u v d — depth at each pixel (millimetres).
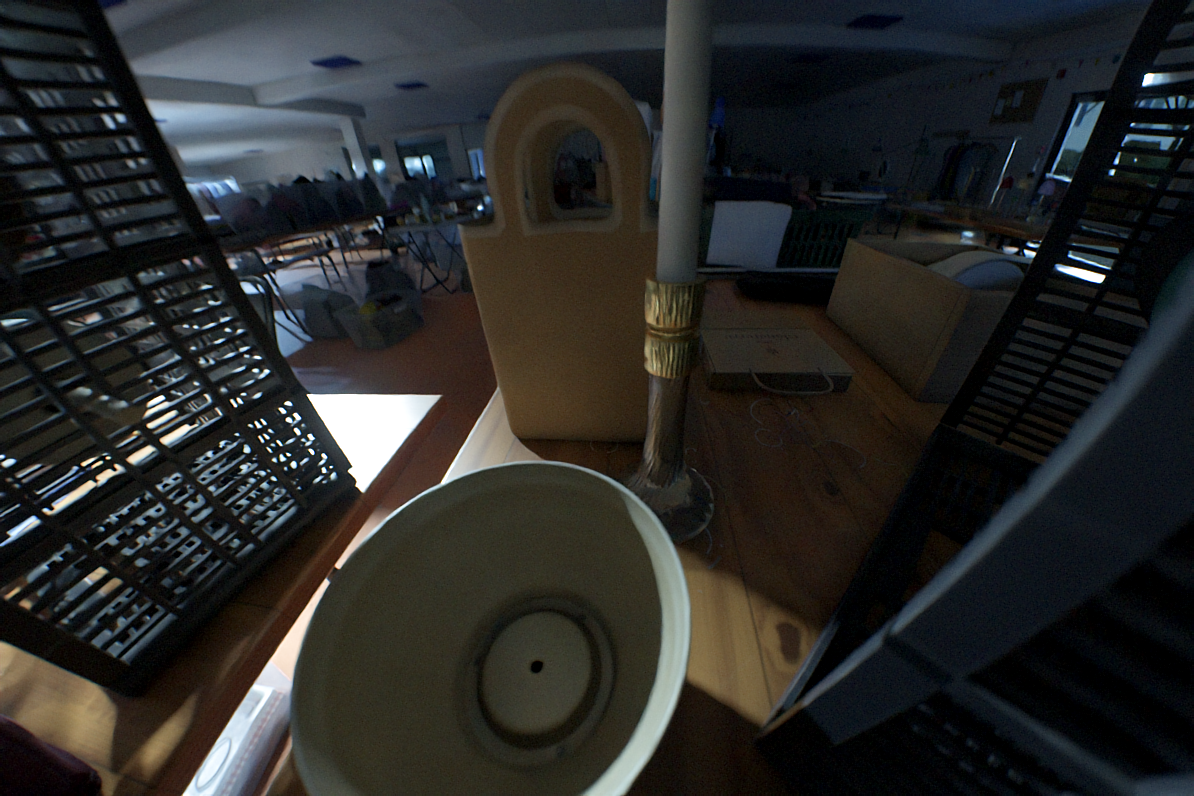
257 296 1052
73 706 179
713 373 444
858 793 119
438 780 139
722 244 866
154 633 201
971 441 320
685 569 258
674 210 166
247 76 4905
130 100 153
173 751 168
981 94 5028
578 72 199
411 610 189
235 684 206
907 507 280
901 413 397
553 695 184
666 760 170
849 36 4604
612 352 313
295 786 161
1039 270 244
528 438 390
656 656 165
